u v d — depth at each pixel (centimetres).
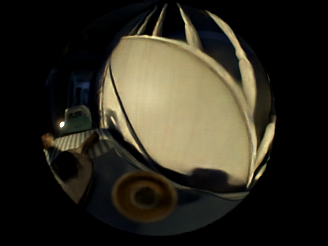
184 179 10.5
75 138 11.3
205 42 40.4
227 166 5.3
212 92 6.6
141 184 6.1
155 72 10.9
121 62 18.1
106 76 30.7
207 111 7.5
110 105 26.2
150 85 12.0
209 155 7.6
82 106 18.9
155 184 6.1
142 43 11.3
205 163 8.0
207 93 7.1
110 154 12.8
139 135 16.1
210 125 7.4
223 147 6.2
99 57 103.5
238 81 34.2
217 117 6.7
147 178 6.5
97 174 6.2
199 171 8.6
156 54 10.0
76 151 6.5
